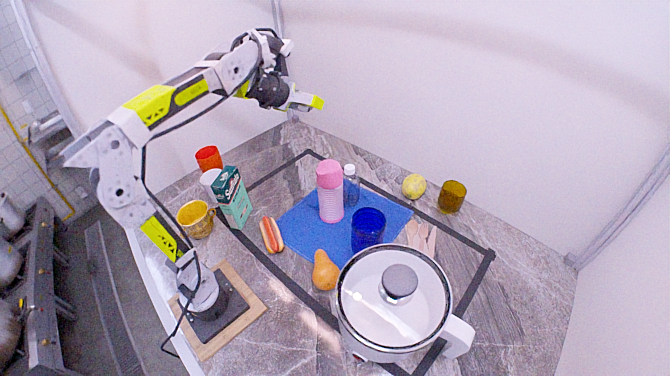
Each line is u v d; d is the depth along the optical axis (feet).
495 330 1.544
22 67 3.683
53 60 1.415
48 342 2.632
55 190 5.648
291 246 2.259
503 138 1.896
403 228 2.334
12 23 2.952
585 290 1.454
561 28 1.120
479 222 2.308
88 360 3.500
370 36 2.282
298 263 2.130
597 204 1.460
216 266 2.080
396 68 2.301
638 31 0.734
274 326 1.731
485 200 2.346
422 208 2.499
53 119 4.932
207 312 1.576
